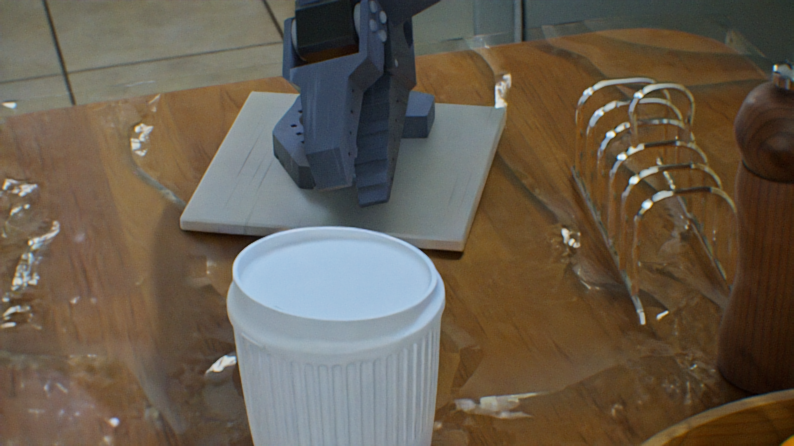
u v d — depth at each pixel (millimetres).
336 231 938
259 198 1212
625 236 1123
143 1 3327
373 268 916
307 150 951
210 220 1193
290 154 1225
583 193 1208
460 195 1208
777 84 981
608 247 1156
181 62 3129
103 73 3107
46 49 3186
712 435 908
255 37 3196
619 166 1132
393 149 999
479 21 2482
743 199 1005
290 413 891
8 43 3211
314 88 963
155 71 3106
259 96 1324
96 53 3167
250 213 1197
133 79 3086
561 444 1016
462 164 1239
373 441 896
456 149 1255
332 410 883
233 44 3177
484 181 1229
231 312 894
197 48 3169
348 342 867
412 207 1197
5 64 3147
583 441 1018
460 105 1304
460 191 1212
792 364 1032
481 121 1285
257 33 3208
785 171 982
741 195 1006
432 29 2681
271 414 899
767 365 1032
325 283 907
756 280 1022
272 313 869
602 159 1158
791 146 974
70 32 3236
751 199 1000
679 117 1182
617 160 1131
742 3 2559
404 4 997
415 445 915
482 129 1276
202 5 3305
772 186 990
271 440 908
